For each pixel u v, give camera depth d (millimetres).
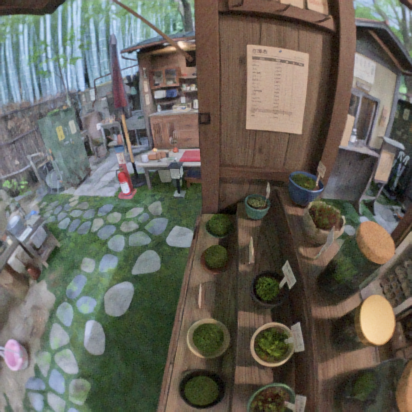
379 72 908
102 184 2609
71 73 4564
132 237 1707
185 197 2218
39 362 516
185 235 1728
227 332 352
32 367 441
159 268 1422
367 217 1773
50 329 802
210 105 481
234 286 479
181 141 3347
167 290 1262
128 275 1354
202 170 634
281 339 235
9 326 616
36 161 2484
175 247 1612
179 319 401
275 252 471
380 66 852
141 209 2065
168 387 247
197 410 199
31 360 489
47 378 438
